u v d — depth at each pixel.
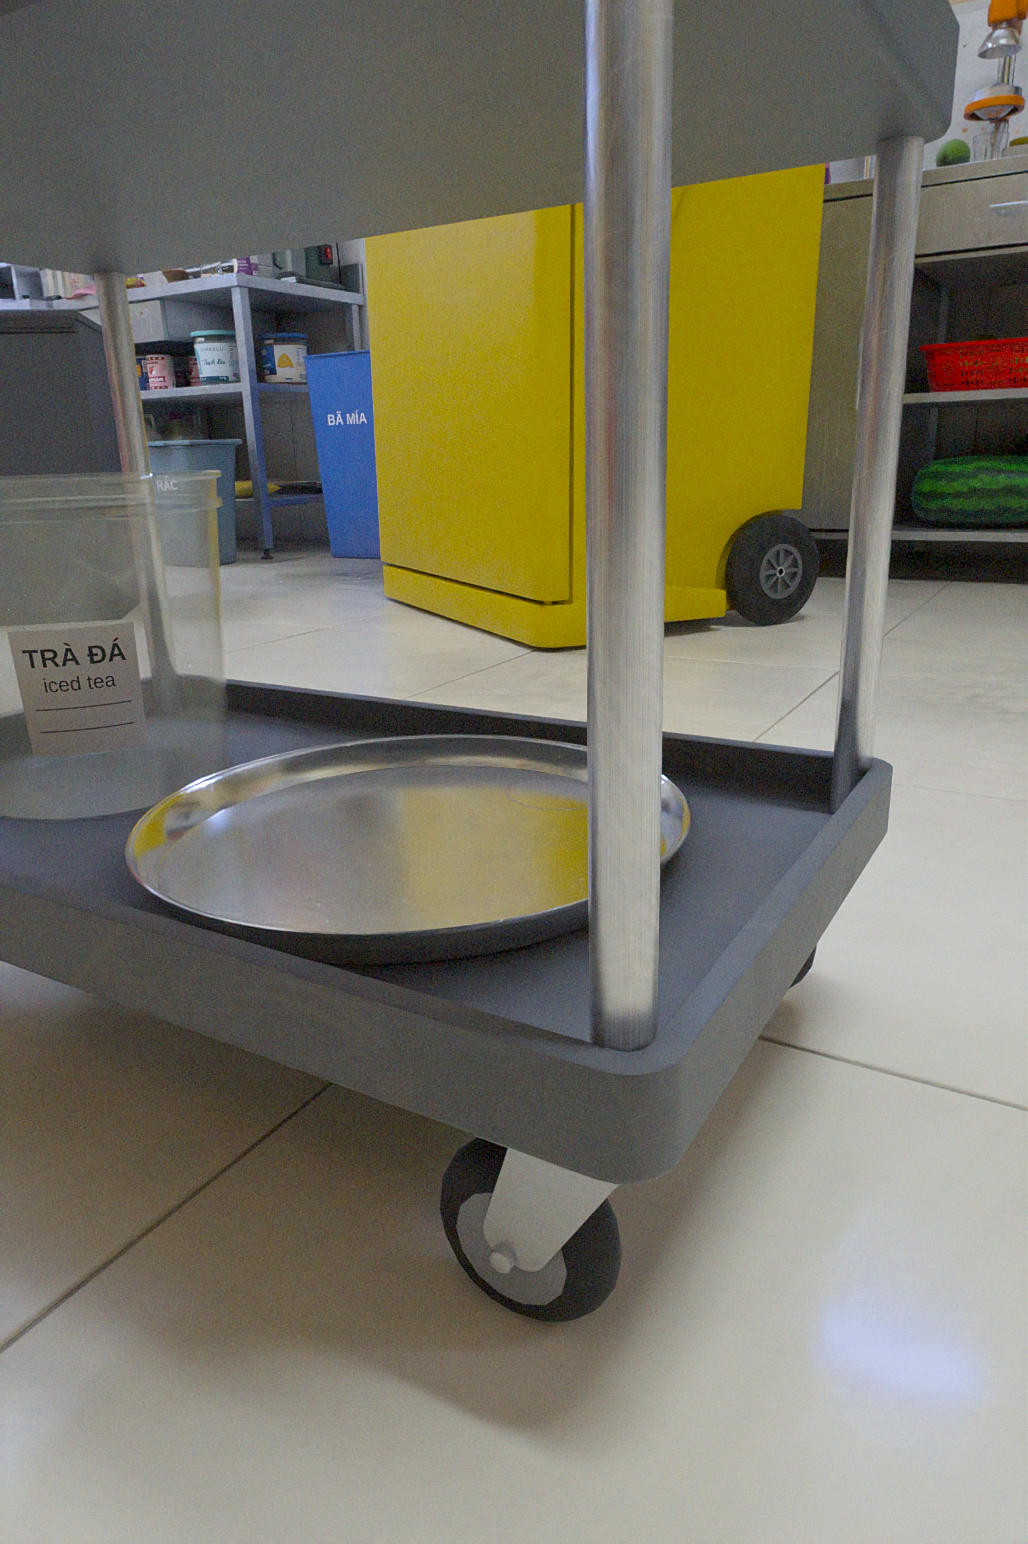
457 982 0.416
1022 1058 0.564
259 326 3.656
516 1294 0.392
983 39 2.478
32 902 0.444
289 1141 0.515
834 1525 0.325
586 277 0.257
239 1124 0.529
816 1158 0.491
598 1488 0.339
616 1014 0.313
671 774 0.655
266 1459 0.352
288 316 3.757
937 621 1.881
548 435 1.589
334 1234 0.453
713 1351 0.389
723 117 0.441
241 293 3.106
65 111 0.408
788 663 1.569
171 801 0.583
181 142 0.453
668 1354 0.388
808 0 0.326
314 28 0.336
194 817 0.594
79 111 0.409
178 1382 0.383
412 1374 0.383
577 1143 0.320
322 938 0.420
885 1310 0.405
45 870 0.543
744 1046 0.374
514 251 1.573
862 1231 0.445
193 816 0.594
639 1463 0.347
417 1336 0.399
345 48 0.353
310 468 3.902
